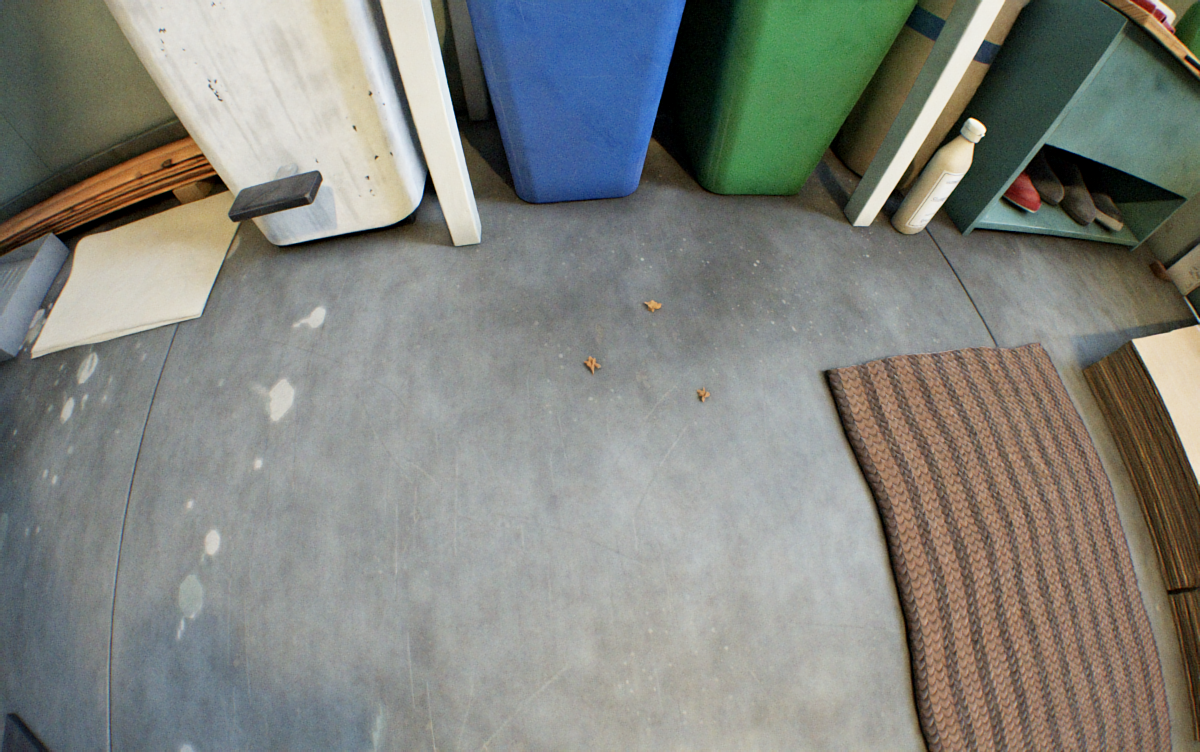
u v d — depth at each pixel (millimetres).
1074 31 315
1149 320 594
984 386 468
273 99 325
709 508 394
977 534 375
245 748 246
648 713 304
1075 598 333
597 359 464
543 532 376
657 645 333
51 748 175
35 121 374
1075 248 671
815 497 402
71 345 424
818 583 361
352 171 431
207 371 429
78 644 247
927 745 278
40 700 198
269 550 342
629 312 496
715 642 335
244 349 447
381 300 489
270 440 396
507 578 355
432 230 548
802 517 392
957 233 627
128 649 263
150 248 525
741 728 298
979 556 362
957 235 624
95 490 336
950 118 510
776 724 299
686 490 401
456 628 330
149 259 513
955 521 384
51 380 397
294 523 358
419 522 372
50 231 490
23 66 289
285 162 393
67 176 488
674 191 606
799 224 591
